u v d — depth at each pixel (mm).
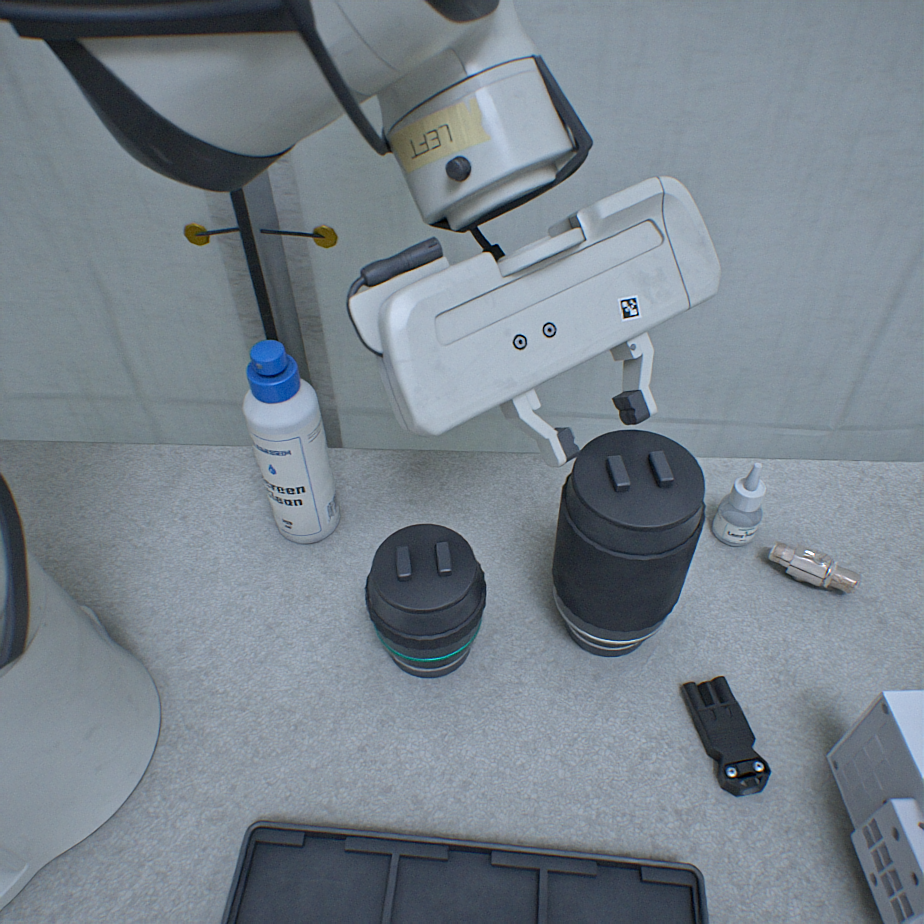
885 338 677
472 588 479
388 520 619
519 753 497
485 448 800
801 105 540
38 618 399
